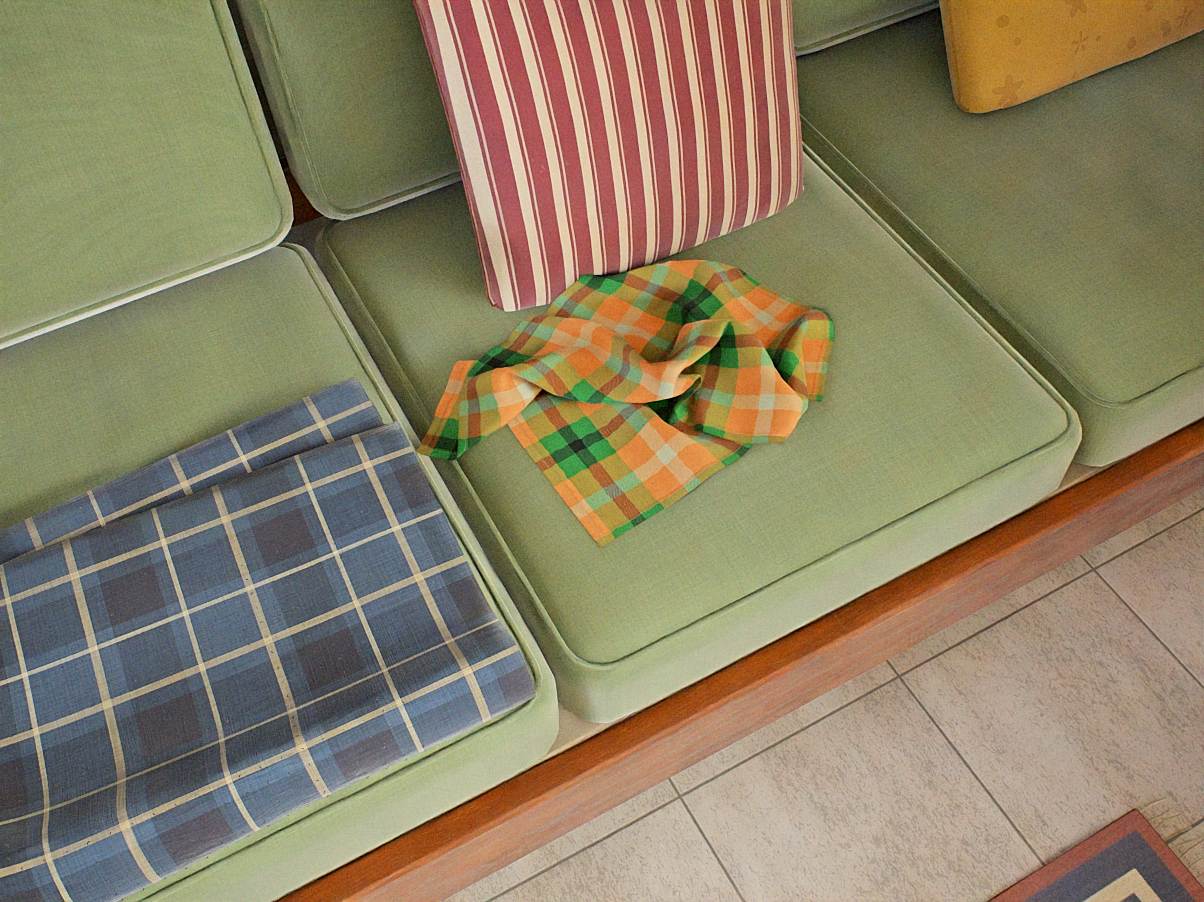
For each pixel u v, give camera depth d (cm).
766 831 132.9
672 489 106.2
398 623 96.5
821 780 136.3
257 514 103.4
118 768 89.4
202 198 114.8
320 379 115.3
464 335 118.4
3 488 108.2
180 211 114.4
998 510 113.2
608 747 107.5
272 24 110.8
